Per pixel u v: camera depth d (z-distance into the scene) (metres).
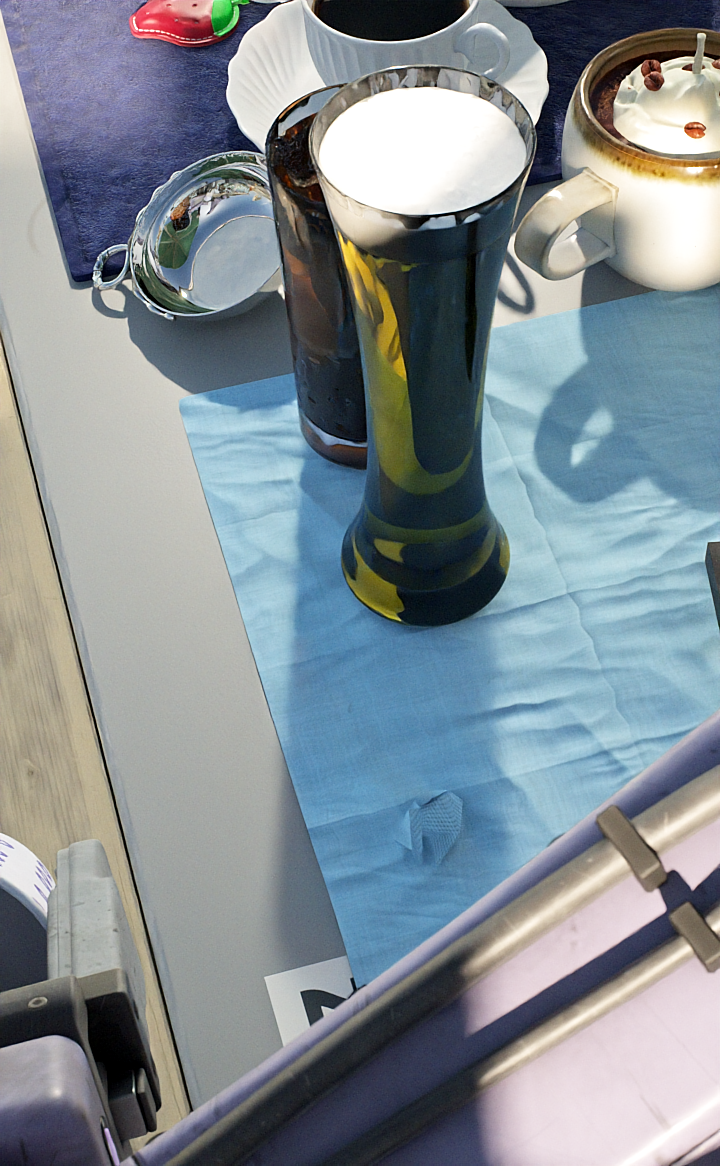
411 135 0.693
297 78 1.025
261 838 0.788
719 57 0.926
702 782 0.314
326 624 0.844
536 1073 0.313
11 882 0.514
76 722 1.711
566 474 0.885
